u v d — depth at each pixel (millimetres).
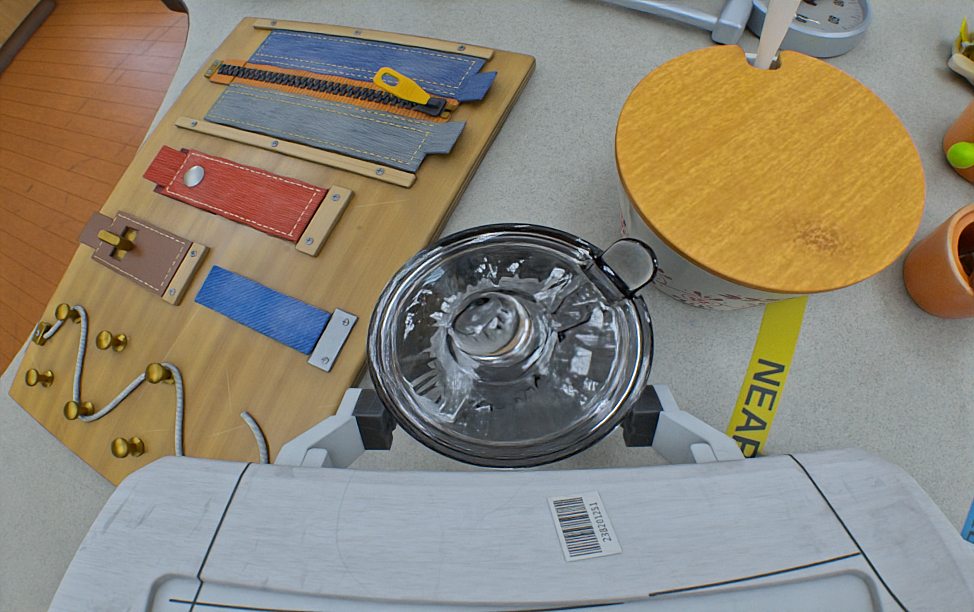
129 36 1525
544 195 246
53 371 251
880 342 198
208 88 292
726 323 214
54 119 1467
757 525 91
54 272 1247
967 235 177
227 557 89
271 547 93
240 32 304
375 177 244
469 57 257
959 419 180
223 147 273
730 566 83
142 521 96
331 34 282
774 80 156
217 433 223
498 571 87
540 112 260
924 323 196
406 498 106
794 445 193
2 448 259
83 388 244
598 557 89
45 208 1335
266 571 87
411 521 100
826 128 148
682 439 136
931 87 228
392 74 236
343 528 98
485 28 285
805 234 140
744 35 256
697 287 175
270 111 269
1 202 1399
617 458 205
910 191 137
